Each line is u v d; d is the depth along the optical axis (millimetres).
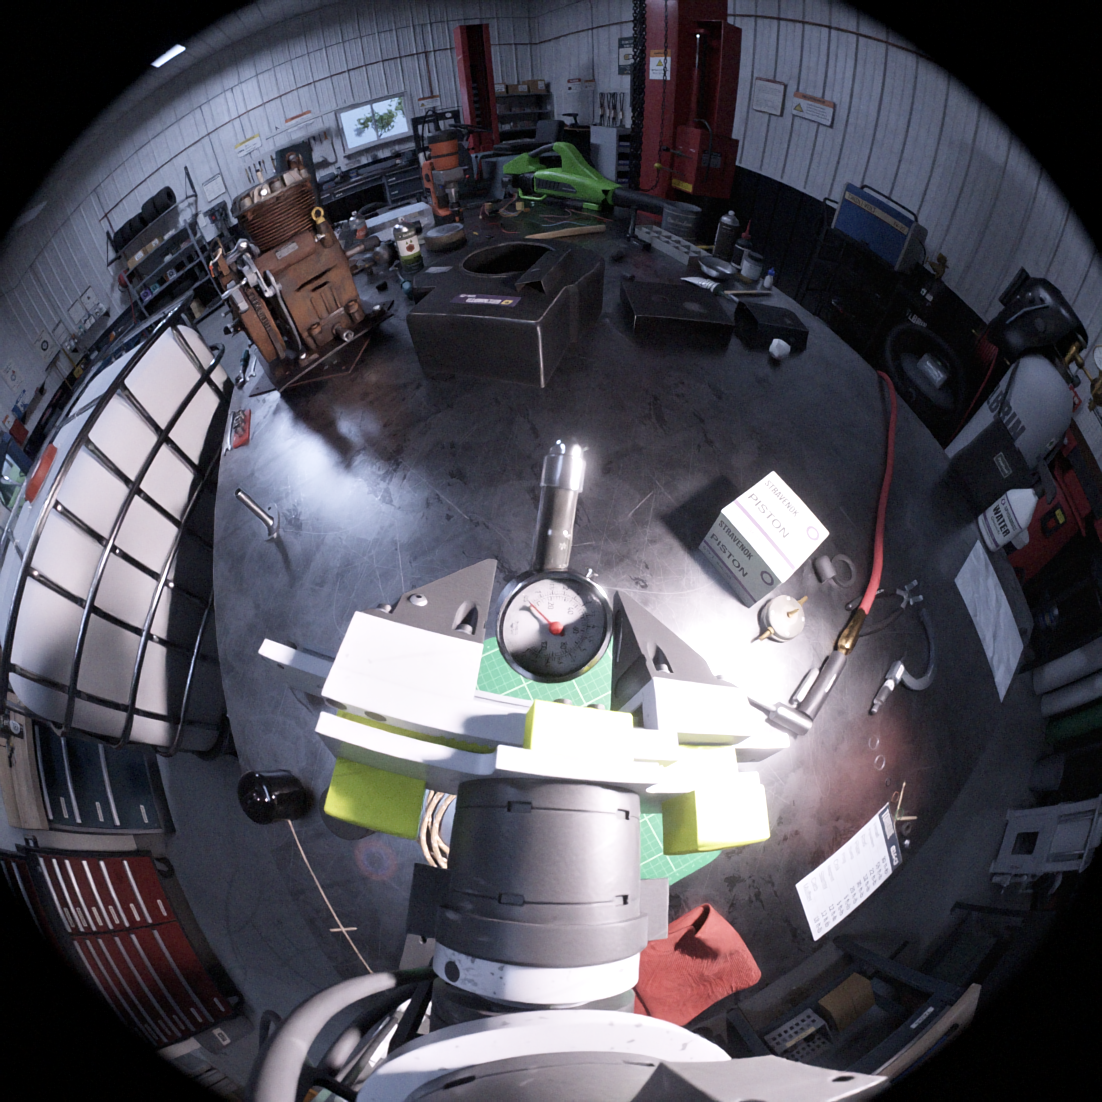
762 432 575
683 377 632
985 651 376
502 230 1012
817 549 482
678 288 710
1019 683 988
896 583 451
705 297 696
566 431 579
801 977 628
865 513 505
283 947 748
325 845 337
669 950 263
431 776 99
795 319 678
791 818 335
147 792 871
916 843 269
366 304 750
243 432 626
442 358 624
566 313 598
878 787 329
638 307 665
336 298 616
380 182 2965
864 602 417
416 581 484
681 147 960
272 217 398
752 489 415
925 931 502
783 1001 572
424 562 495
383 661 106
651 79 689
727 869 317
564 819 81
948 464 558
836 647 421
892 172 732
